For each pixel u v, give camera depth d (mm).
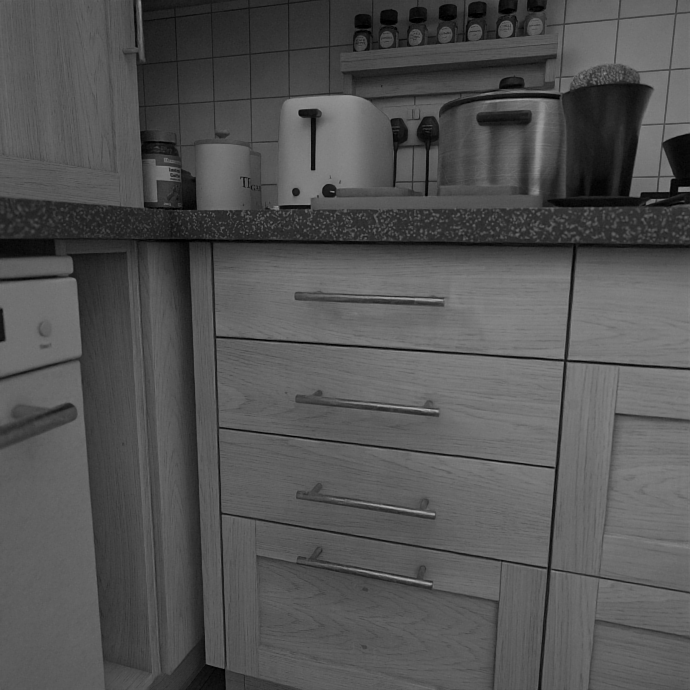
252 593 939
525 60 1156
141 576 924
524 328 738
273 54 1358
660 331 690
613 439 735
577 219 660
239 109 1407
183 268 929
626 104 661
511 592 804
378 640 891
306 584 914
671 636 756
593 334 714
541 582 788
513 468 773
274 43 1352
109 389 880
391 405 766
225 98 1413
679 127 1136
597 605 770
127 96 1083
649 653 768
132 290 844
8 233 571
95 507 929
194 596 1026
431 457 806
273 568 928
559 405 741
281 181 976
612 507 750
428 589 851
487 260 737
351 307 803
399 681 884
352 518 860
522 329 738
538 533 778
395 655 887
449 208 702
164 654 965
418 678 882
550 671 806
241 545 930
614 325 705
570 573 775
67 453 699
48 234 617
